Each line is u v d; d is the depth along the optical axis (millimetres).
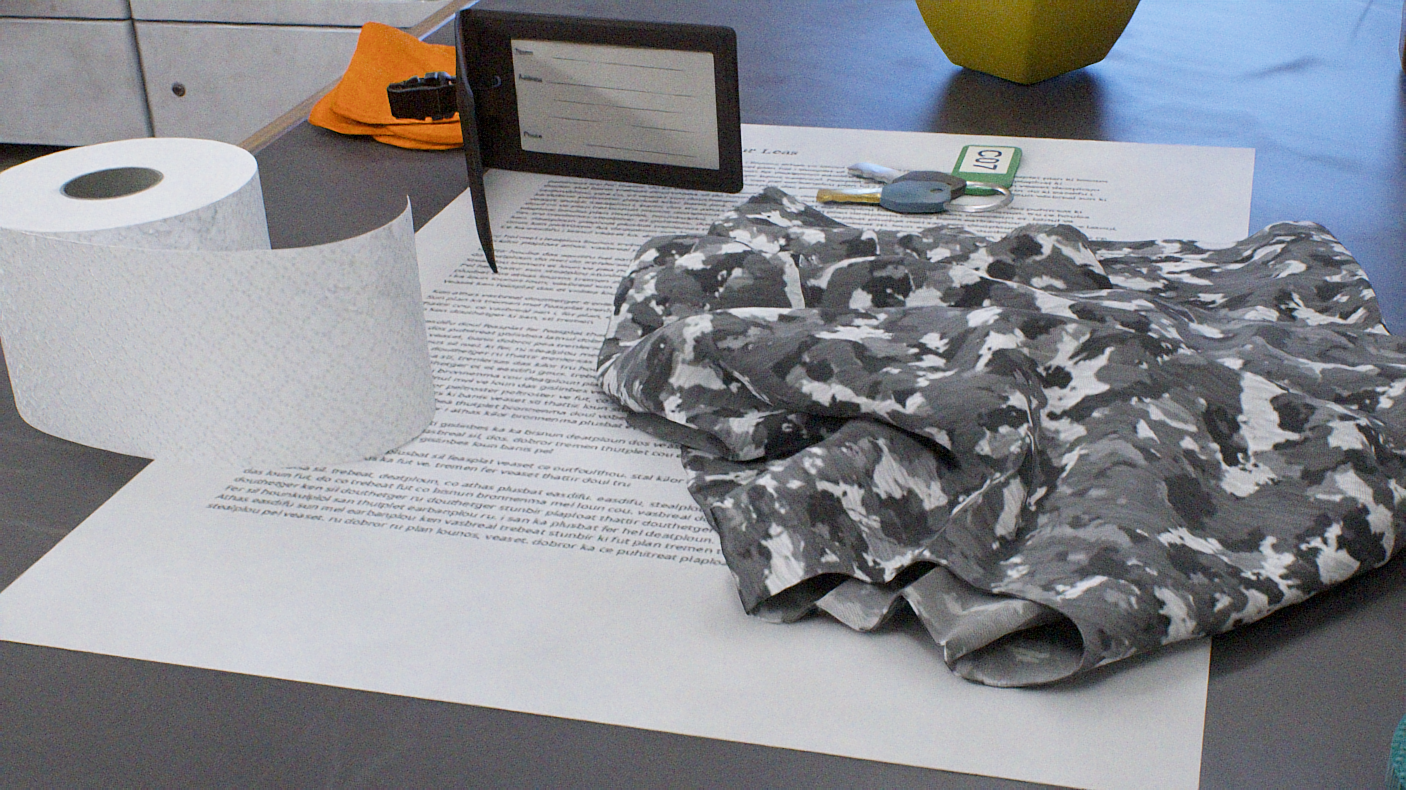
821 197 703
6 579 485
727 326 518
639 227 694
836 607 445
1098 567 429
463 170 762
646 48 707
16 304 543
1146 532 437
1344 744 400
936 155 753
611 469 525
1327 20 909
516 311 628
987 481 476
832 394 496
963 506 456
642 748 409
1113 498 446
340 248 509
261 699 432
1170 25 913
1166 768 395
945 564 441
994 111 803
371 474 528
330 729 420
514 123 746
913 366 490
